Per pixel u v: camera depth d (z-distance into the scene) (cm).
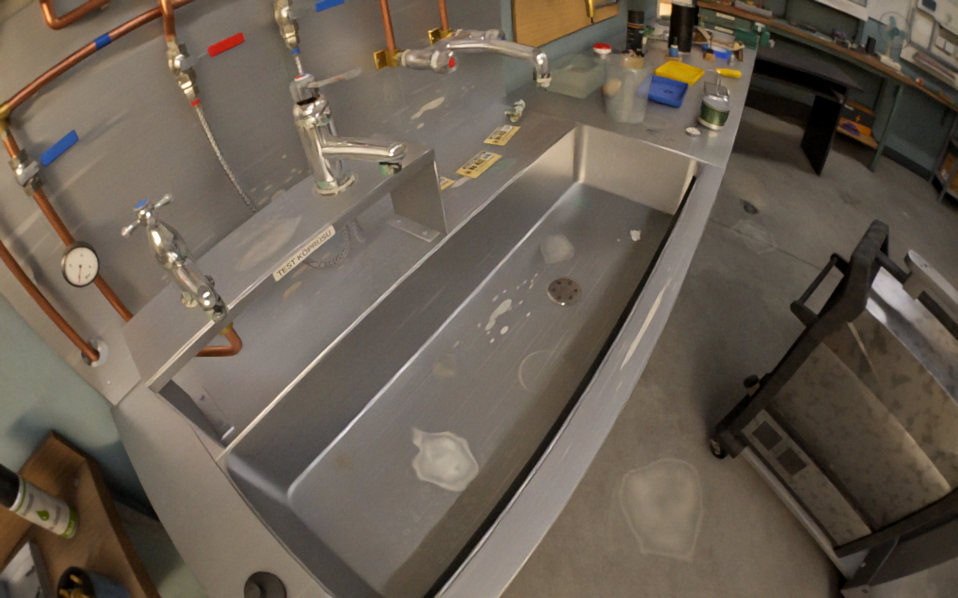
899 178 220.8
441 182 77.3
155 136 42.1
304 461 56.1
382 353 63.0
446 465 56.6
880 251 61.1
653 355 148.4
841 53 194.3
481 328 73.1
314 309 58.6
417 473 56.1
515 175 77.1
